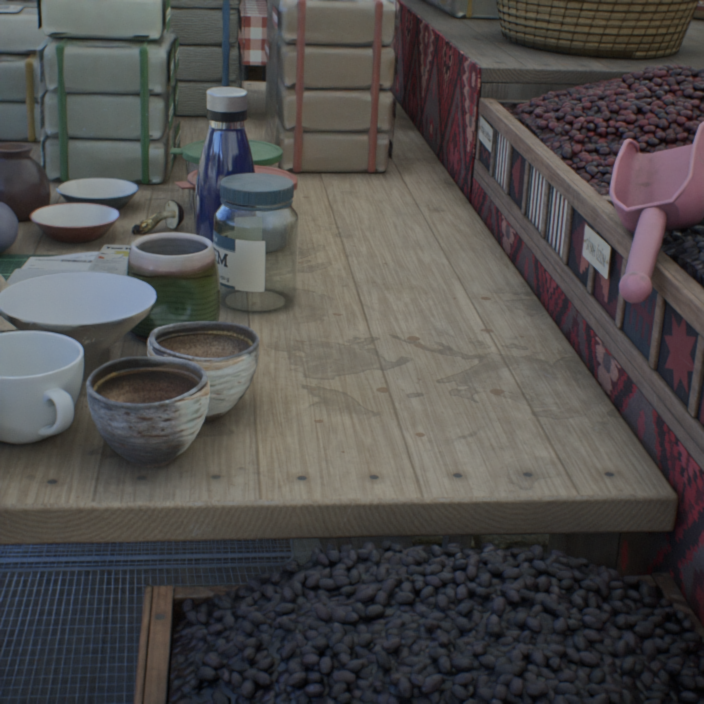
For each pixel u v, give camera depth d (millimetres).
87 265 1354
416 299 1309
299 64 1743
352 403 1053
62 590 1754
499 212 1545
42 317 1104
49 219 1477
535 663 688
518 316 1274
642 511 925
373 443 983
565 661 701
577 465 963
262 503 888
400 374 1117
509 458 969
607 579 860
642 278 960
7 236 1353
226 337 1046
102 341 1047
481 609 751
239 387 989
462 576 781
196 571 1815
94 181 1620
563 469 955
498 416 1042
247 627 780
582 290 1194
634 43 1766
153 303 1068
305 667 727
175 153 1565
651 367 1007
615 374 1094
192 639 811
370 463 951
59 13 1665
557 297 1281
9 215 1366
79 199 1532
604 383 1125
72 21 1669
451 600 759
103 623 1684
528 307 1301
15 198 1490
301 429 1002
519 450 983
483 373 1128
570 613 773
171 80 1681
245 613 809
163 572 1809
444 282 1366
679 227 1050
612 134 1377
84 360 1067
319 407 1043
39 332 997
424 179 1801
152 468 928
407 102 2281
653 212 1021
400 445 982
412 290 1336
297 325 1222
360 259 1430
